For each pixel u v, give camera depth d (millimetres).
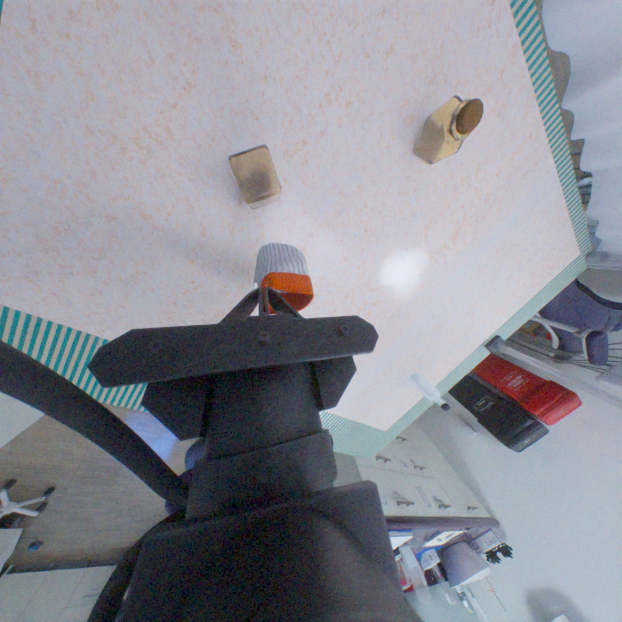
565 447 1311
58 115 225
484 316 547
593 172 416
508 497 1397
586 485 1185
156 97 236
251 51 236
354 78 267
